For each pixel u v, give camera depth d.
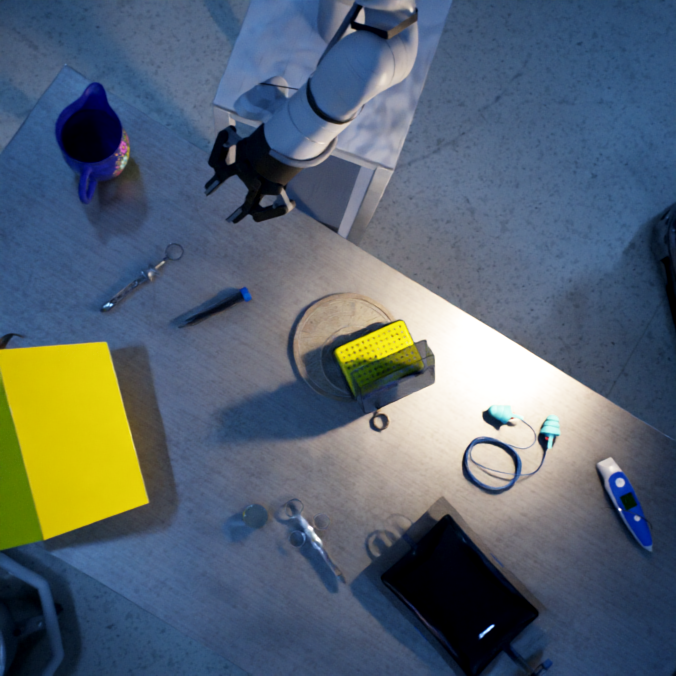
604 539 1.544
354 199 2.357
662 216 2.564
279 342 1.533
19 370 1.230
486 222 2.541
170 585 1.466
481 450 1.543
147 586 1.463
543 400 1.564
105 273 1.519
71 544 1.460
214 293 1.532
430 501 1.524
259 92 1.192
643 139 2.617
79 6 2.505
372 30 1.066
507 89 2.596
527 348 2.507
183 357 1.514
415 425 1.538
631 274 2.563
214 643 1.462
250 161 1.226
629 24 2.656
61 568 2.317
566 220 2.565
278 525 1.495
